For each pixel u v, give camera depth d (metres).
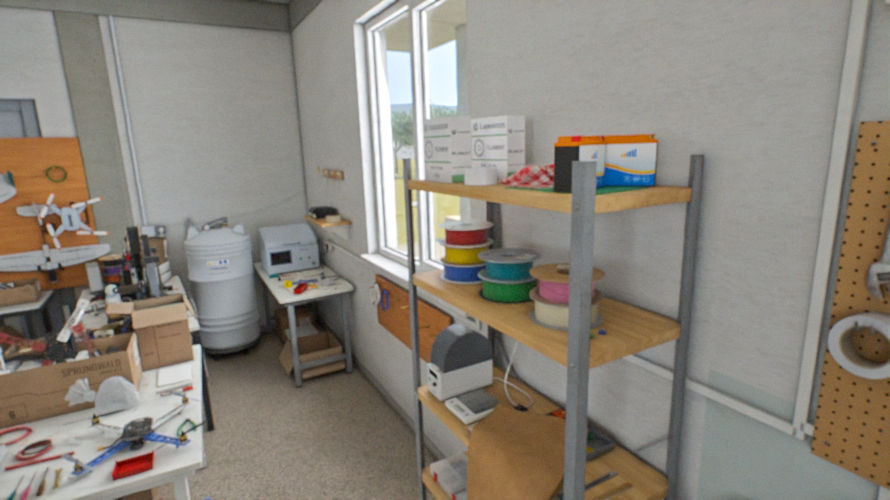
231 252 4.104
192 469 1.699
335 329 4.594
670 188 1.163
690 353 1.277
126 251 3.600
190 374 2.373
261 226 4.737
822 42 0.934
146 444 1.817
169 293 3.779
